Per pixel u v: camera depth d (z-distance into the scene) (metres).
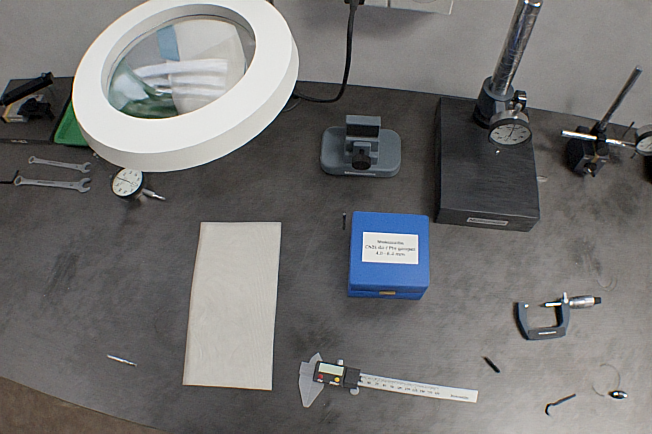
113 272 0.667
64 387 0.586
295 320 0.633
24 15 0.693
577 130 0.706
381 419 0.570
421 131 0.764
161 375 0.599
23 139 0.770
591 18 0.579
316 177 0.729
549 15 0.597
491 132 0.577
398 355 0.608
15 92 0.738
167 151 0.301
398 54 0.732
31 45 0.770
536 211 0.640
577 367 0.583
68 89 0.816
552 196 0.706
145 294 0.652
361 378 0.590
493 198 0.651
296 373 0.601
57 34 0.744
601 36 0.603
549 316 0.621
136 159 0.307
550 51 0.660
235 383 0.592
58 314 0.636
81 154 0.764
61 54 0.796
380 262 0.602
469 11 0.626
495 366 0.585
